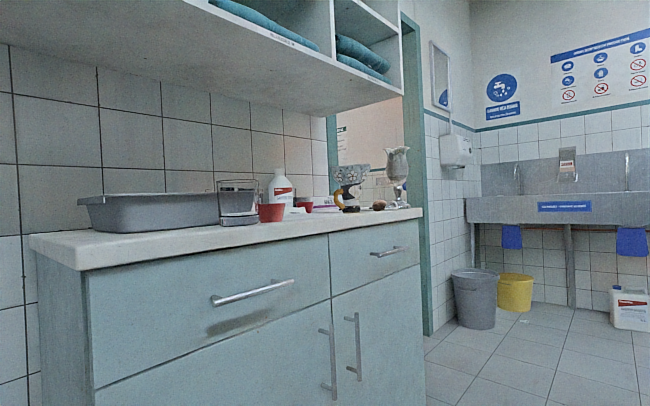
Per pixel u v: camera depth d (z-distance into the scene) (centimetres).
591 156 244.1
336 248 79.8
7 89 67.8
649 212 195.0
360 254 87.2
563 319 232.2
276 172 105.4
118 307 44.5
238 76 89.9
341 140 405.3
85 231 68.9
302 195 131.1
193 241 51.7
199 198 64.9
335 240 79.6
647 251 197.2
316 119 138.5
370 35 113.5
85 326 43.3
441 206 235.6
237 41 70.4
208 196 66.3
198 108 98.9
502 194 285.3
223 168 104.8
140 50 72.3
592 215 212.2
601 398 144.7
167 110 91.9
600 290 244.8
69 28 62.6
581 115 248.1
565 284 258.8
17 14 57.8
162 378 48.6
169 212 60.8
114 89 82.2
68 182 74.7
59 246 46.6
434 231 225.3
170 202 60.7
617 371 165.2
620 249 204.9
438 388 156.4
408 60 215.8
